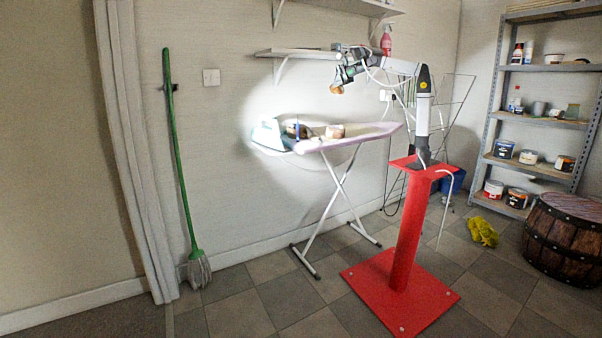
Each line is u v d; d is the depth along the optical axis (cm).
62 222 91.5
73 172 90.7
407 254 108.1
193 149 115.5
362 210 189.5
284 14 123.6
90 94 88.7
